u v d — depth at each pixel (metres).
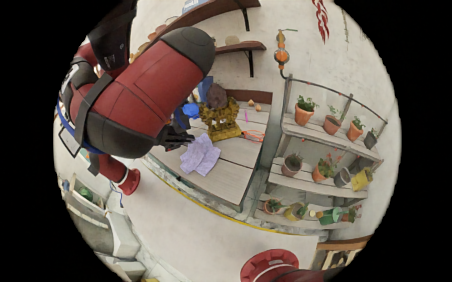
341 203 0.471
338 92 0.297
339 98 0.336
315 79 0.373
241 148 0.391
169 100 0.084
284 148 0.590
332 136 0.390
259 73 0.529
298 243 0.169
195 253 0.198
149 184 0.425
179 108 0.233
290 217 0.463
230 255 0.192
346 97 0.275
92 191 0.541
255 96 0.634
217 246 0.222
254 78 0.567
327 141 0.385
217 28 0.387
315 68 0.331
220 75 0.650
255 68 0.516
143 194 0.379
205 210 0.329
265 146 0.953
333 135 0.395
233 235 0.250
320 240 0.379
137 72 0.051
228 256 0.190
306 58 0.323
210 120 0.391
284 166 0.500
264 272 0.091
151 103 0.067
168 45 0.062
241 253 0.194
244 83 0.623
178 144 0.323
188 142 0.338
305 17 0.137
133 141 0.061
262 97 0.615
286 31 0.266
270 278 0.058
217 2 0.168
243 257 0.181
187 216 0.311
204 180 0.313
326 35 0.146
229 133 0.432
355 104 0.266
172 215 0.312
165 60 0.064
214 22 0.354
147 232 0.233
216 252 0.204
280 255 0.153
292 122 0.524
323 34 0.136
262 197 0.671
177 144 0.325
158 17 0.310
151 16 0.280
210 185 0.298
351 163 0.485
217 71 0.634
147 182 0.434
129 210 0.296
